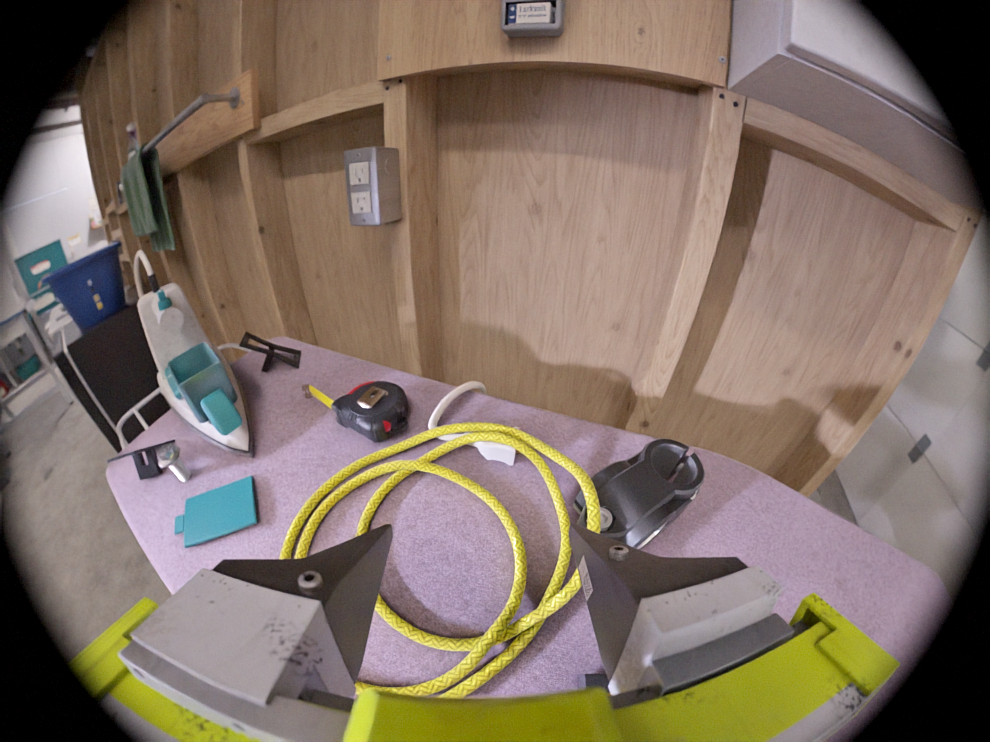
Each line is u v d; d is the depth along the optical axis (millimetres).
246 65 333
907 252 208
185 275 888
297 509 229
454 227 491
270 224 553
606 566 77
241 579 55
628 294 452
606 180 375
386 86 311
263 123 389
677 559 73
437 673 141
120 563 625
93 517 713
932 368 598
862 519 847
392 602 179
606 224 408
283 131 397
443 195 465
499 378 631
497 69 322
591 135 347
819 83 104
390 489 254
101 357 613
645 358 447
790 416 435
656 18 175
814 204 266
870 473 890
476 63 261
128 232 940
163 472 226
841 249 274
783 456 479
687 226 311
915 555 462
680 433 547
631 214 388
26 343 1394
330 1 294
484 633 166
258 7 273
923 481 547
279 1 295
